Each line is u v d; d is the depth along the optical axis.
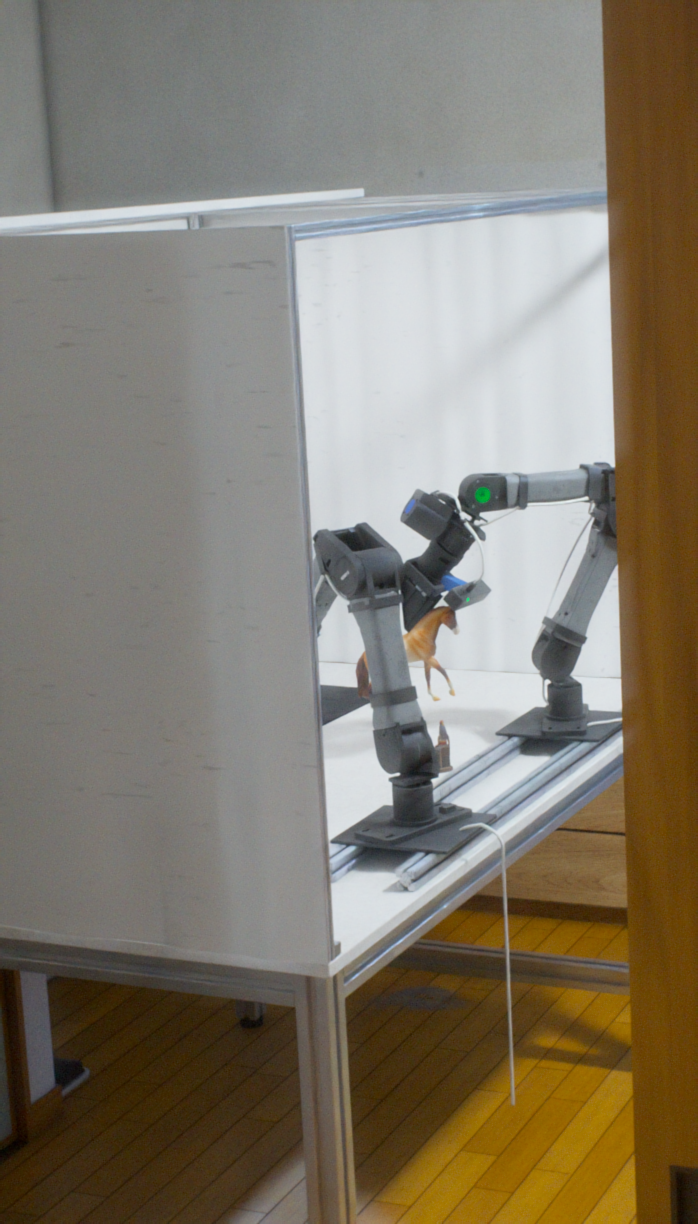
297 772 2.827
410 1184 4.024
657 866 1.666
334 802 3.590
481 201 4.223
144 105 5.820
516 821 3.436
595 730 3.801
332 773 3.760
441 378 4.357
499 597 4.401
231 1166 4.135
